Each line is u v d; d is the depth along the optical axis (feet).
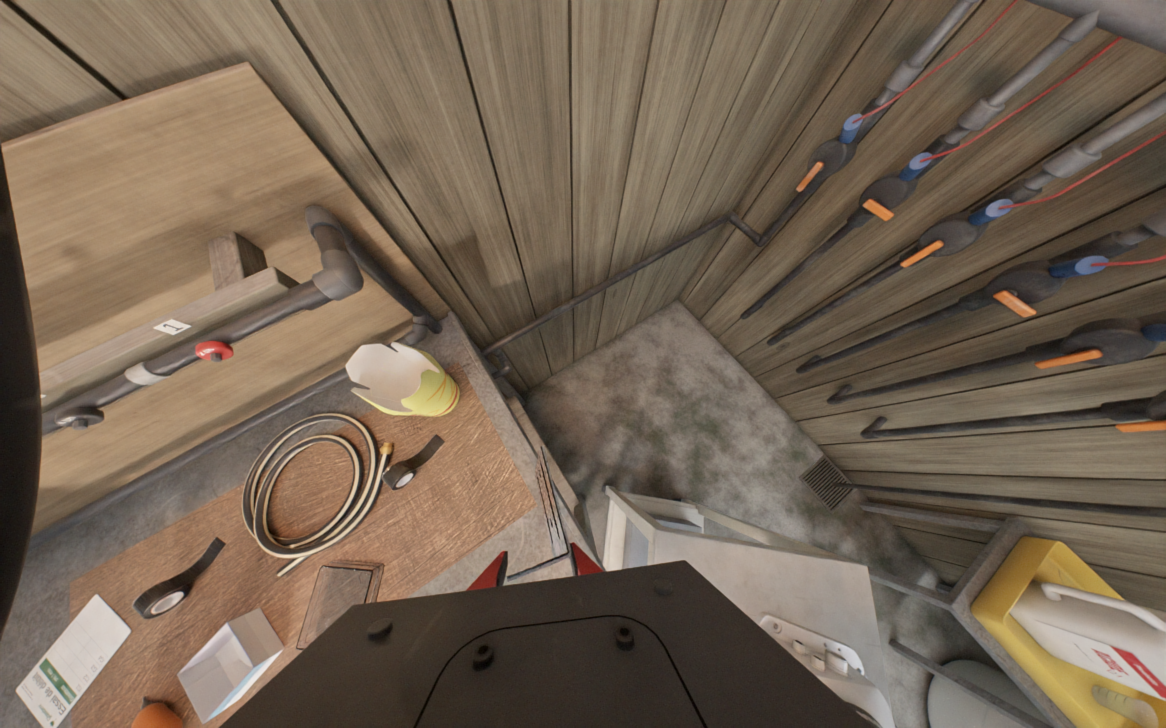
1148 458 1.648
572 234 1.930
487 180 1.269
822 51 1.811
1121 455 1.735
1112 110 1.243
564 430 4.087
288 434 1.467
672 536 1.398
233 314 0.758
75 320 0.802
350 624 0.235
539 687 0.169
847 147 1.810
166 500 1.373
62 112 0.572
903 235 2.100
